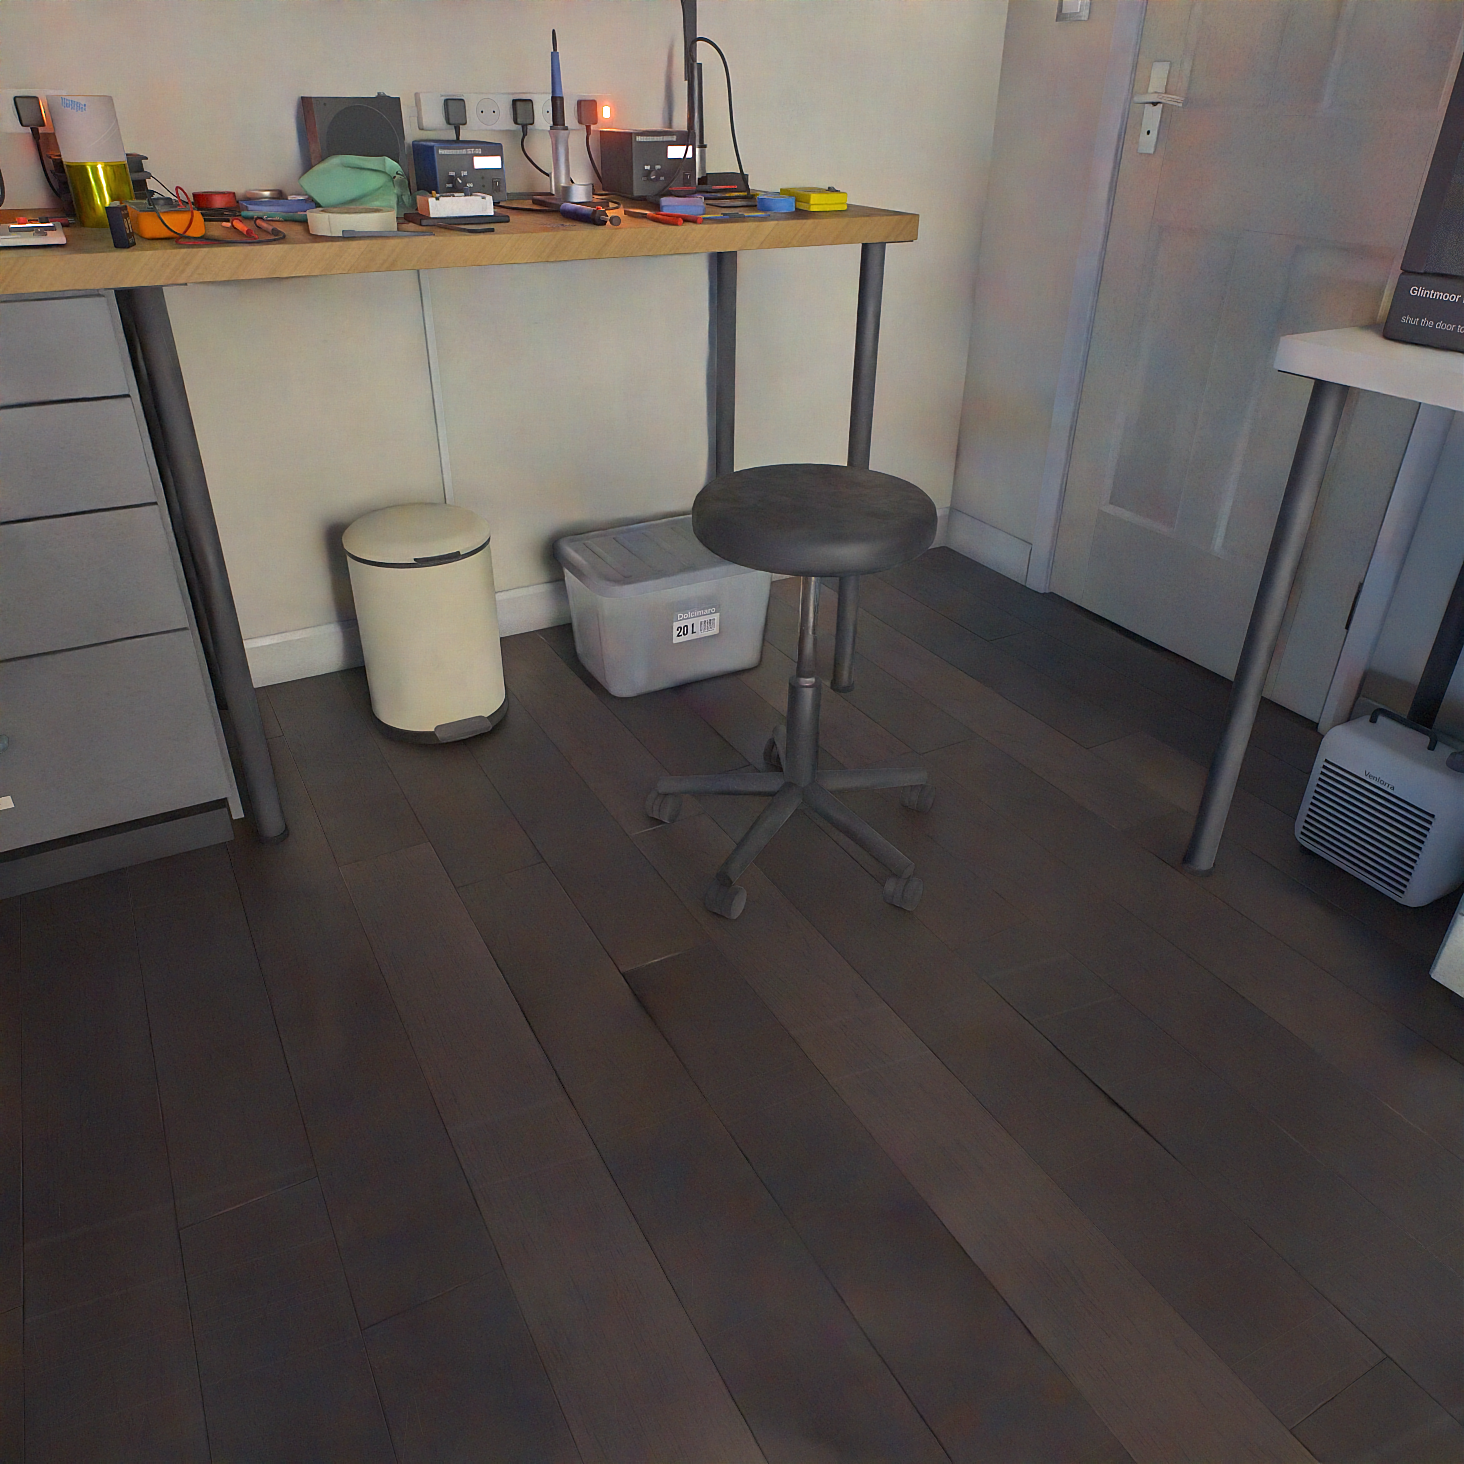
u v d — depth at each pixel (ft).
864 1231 3.811
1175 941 5.129
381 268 4.666
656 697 7.118
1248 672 5.002
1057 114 7.498
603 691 7.181
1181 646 7.642
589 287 7.113
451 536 6.125
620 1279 3.648
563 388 7.328
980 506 9.097
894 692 7.212
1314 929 5.213
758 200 5.848
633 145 6.202
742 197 6.312
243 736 5.392
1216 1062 4.491
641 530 7.461
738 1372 3.388
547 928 5.162
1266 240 6.420
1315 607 6.689
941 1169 4.033
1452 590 5.956
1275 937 5.164
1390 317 4.318
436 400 6.918
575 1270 3.674
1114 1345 3.473
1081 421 7.953
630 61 6.630
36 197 5.565
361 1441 3.207
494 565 7.651
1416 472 5.931
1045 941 5.119
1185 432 7.239
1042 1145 4.129
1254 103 6.330
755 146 7.229
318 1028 4.601
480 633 6.446
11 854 5.282
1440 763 5.110
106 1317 3.517
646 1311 3.554
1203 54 6.514
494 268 6.780
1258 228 6.444
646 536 7.358
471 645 6.415
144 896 5.332
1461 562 5.881
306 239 4.592
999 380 8.568
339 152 5.702
